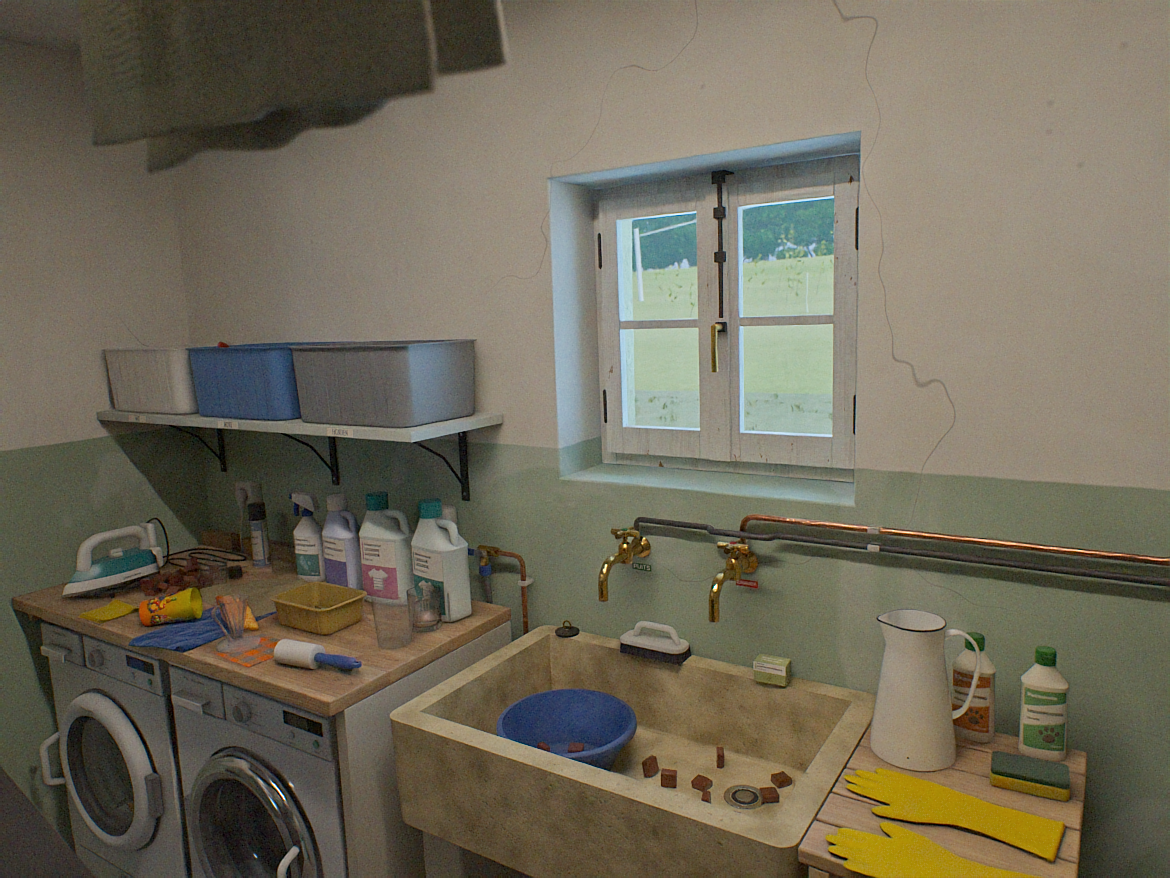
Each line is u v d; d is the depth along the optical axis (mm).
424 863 1906
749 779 1708
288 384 2116
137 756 2160
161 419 2361
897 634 1397
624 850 1378
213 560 2657
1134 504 1389
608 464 2190
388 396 1878
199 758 2046
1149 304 1338
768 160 1801
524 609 2109
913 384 1550
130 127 640
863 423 1611
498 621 2092
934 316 1515
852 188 1709
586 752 1635
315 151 2336
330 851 1803
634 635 1922
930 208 1493
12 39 2316
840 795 1341
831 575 1692
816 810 1300
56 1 2060
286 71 512
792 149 1692
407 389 1870
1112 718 1455
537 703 1883
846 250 1734
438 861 1727
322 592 2169
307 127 593
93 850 2446
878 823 1259
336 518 2280
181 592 2105
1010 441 1476
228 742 1964
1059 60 1355
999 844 1202
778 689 1733
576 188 2028
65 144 2447
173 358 2325
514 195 1984
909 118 1490
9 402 2358
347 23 499
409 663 1832
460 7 493
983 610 1544
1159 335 1337
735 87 1653
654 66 1740
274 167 2436
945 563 1567
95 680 2286
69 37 2314
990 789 1335
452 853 1700
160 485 2739
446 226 2116
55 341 2451
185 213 2706
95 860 2451
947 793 1310
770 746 1759
